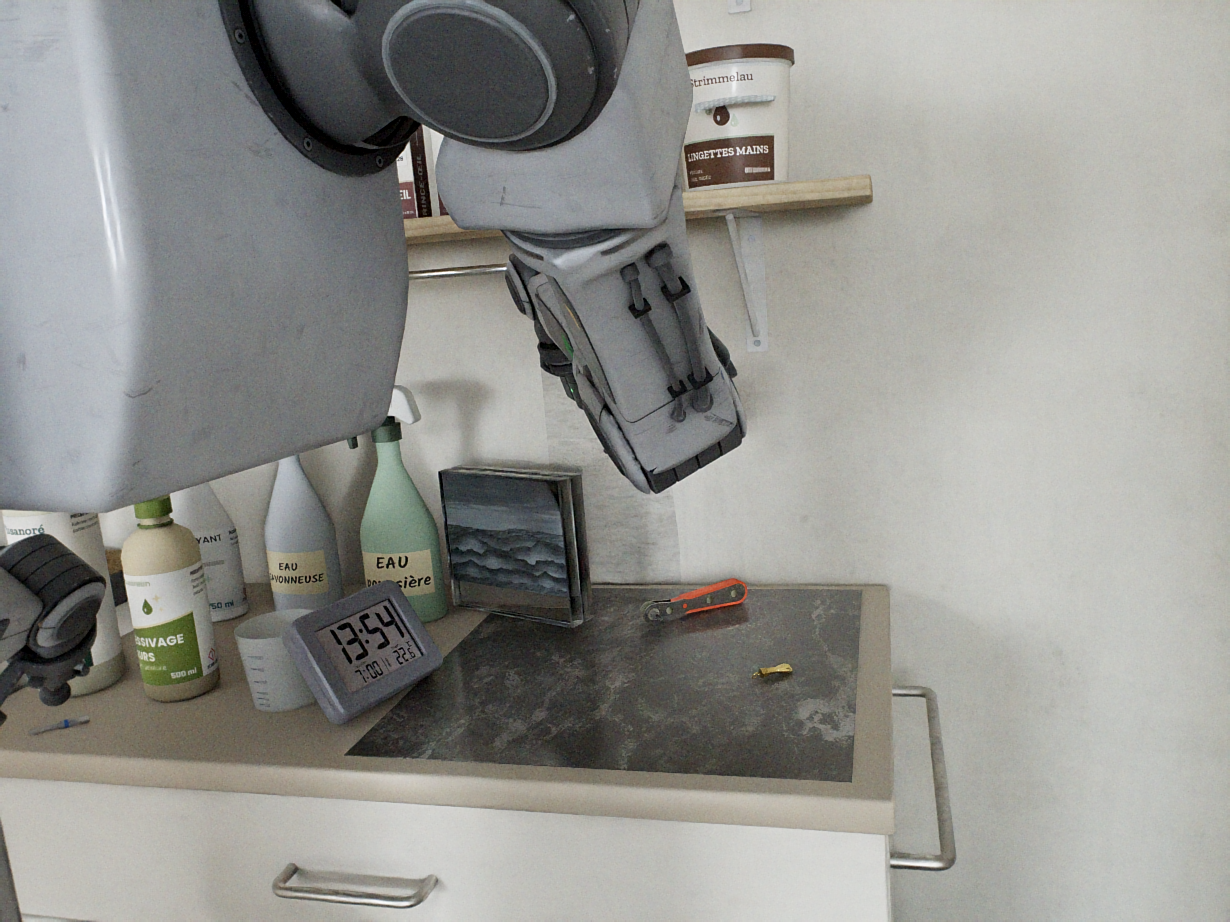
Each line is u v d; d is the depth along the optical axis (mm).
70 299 336
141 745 901
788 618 1076
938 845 1219
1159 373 1055
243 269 369
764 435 1171
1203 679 1106
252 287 374
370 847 853
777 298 1136
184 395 362
